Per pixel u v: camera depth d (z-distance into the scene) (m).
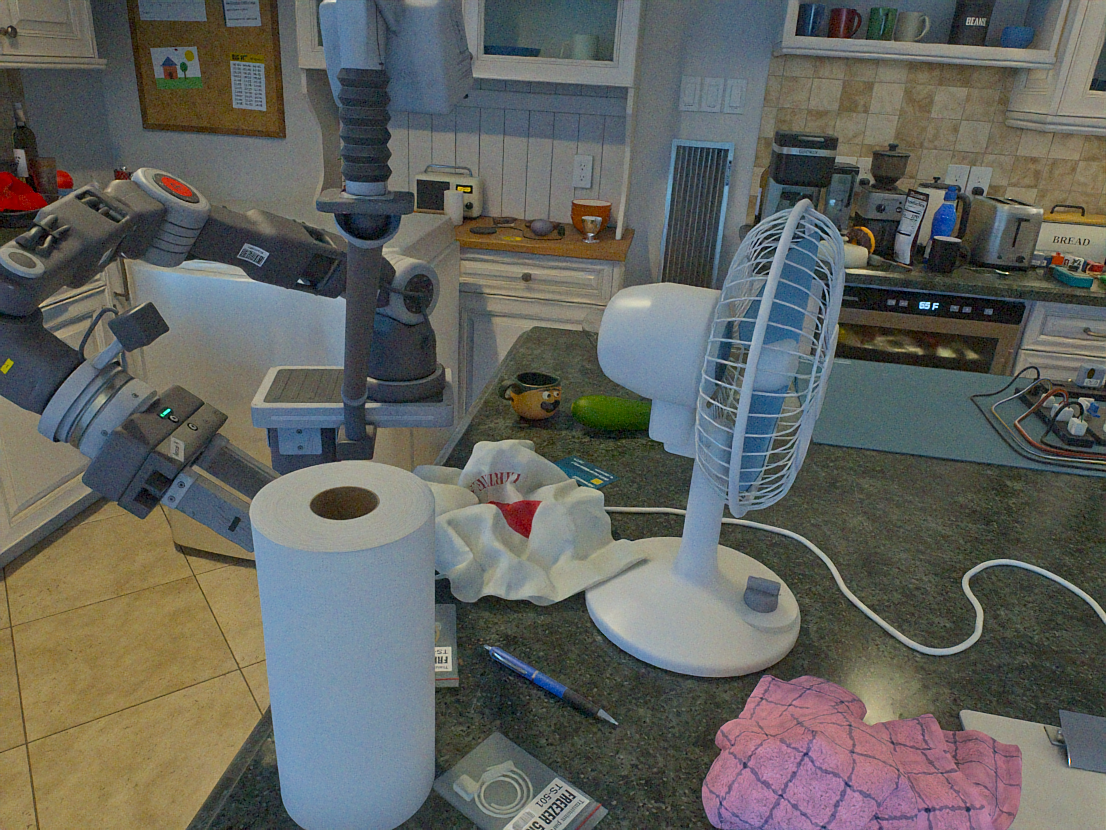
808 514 0.964
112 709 1.797
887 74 2.652
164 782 1.625
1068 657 0.740
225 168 3.204
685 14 2.698
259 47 2.984
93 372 0.529
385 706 0.490
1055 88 2.296
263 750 0.592
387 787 0.518
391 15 0.498
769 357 0.642
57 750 1.683
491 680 0.674
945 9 2.541
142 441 0.512
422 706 0.521
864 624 0.771
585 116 2.870
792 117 2.755
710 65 2.745
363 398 0.932
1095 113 2.301
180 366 2.094
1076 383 1.405
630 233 2.910
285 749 0.512
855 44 2.402
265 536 0.445
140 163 3.261
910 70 2.636
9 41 2.302
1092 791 0.590
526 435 1.131
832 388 1.367
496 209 3.059
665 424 0.706
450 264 2.426
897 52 2.374
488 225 2.906
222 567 2.325
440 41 0.506
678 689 0.675
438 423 1.035
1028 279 2.312
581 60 2.545
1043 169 2.678
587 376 1.365
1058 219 2.558
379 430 2.104
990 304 2.293
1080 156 2.643
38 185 2.525
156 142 3.213
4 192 2.400
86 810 1.553
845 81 2.683
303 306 1.968
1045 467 1.117
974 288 2.256
